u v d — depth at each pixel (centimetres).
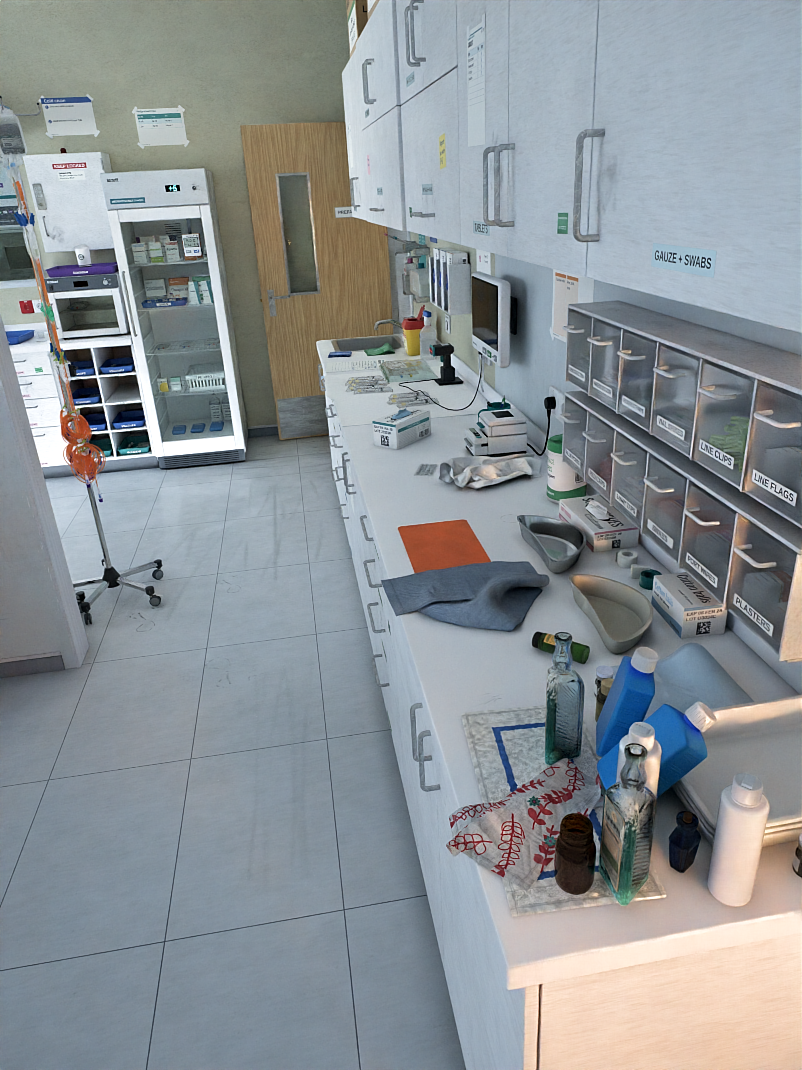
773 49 64.0
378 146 286.4
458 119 170.4
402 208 251.3
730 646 135.5
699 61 74.9
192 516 438.7
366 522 242.9
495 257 270.2
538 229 126.2
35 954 186.1
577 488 196.0
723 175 73.1
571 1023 89.6
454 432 261.4
